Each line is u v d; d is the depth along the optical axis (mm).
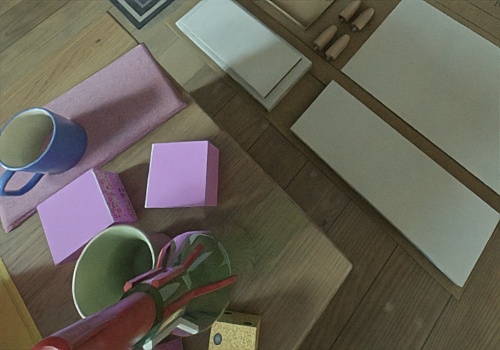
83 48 639
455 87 998
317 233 473
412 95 995
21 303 456
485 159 901
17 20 1223
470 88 994
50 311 450
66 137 486
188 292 246
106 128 549
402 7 1139
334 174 909
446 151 917
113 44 639
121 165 533
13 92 605
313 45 1095
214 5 1129
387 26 1108
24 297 459
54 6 1242
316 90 1023
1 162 450
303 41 1104
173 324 233
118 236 399
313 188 902
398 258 817
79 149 516
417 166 874
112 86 587
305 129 936
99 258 392
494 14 1108
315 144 915
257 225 483
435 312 766
